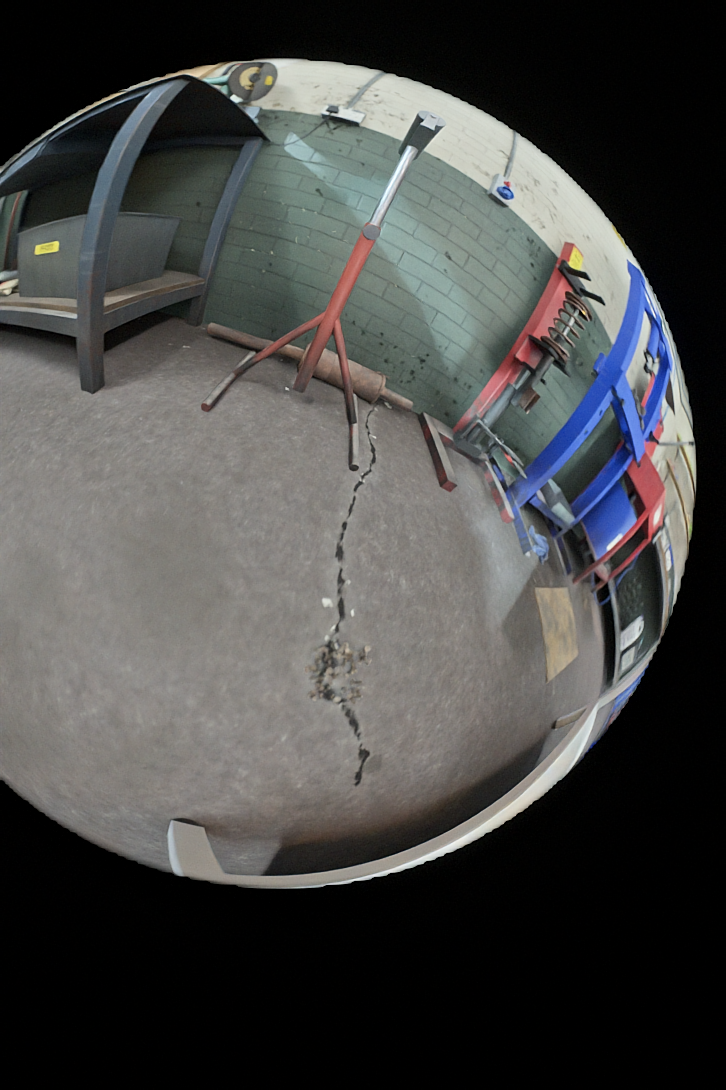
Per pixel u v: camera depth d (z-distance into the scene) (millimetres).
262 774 200
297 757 231
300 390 751
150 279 676
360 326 928
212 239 716
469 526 709
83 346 461
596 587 813
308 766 221
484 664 396
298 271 824
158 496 454
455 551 613
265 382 832
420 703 321
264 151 450
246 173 517
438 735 270
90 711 188
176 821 86
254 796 167
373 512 606
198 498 481
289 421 730
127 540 381
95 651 253
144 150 356
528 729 231
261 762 216
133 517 410
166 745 198
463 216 475
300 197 601
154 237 533
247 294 922
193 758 196
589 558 1184
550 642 467
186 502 466
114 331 794
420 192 468
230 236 750
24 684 156
